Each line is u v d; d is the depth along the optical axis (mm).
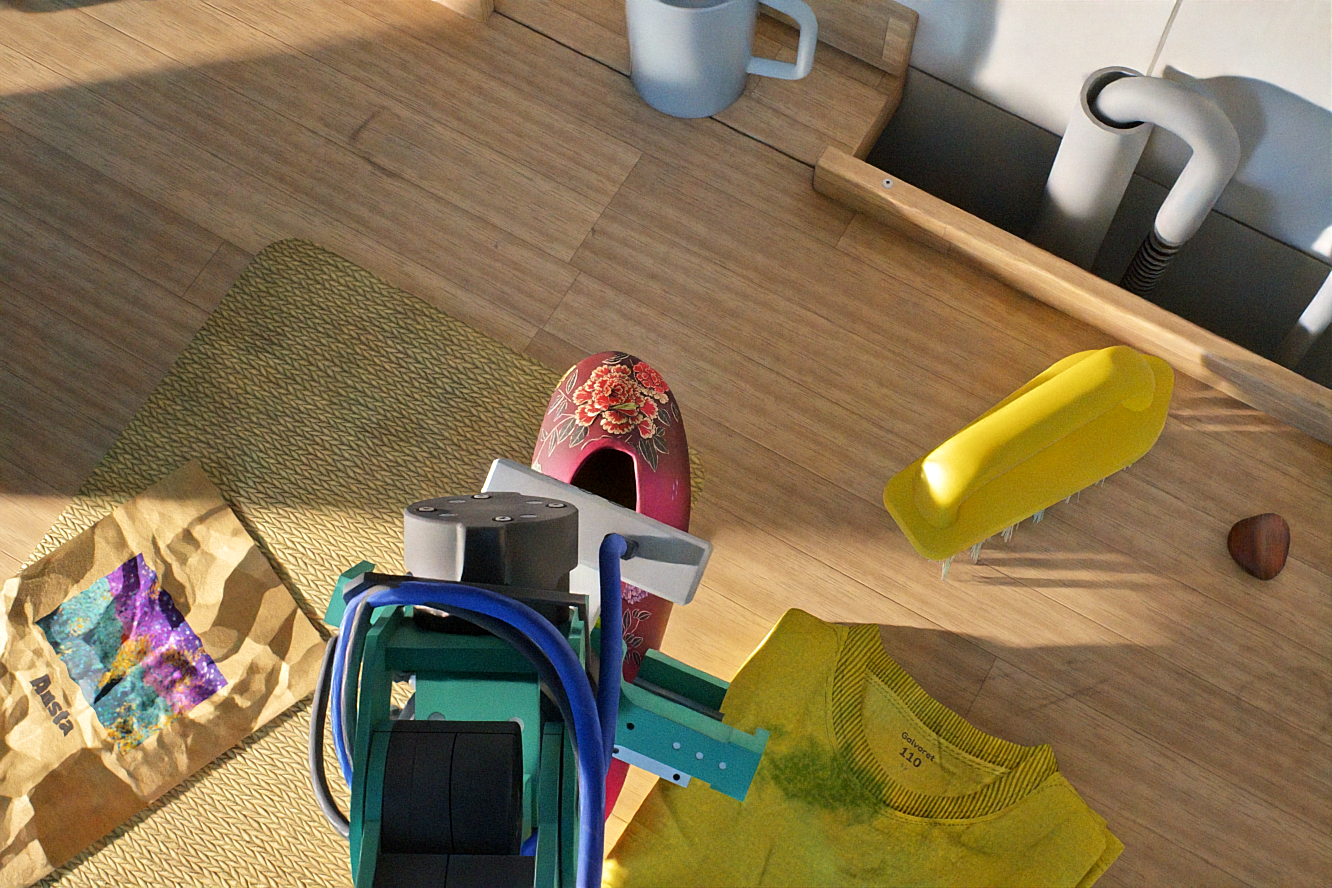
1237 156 916
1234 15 884
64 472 954
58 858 872
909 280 1000
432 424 962
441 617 647
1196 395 974
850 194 1003
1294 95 908
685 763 753
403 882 570
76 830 877
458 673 657
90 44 1058
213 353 978
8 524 943
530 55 1056
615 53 1057
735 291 997
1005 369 979
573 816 585
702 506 948
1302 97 906
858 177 990
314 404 967
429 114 1040
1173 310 1117
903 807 865
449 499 687
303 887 869
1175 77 943
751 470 956
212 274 1000
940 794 878
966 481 867
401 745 596
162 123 1037
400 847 585
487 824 584
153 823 881
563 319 990
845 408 970
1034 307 994
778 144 1033
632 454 866
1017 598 929
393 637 641
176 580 927
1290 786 893
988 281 1000
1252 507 949
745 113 1041
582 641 626
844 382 976
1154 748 900
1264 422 968
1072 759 897
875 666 898
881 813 861
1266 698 910
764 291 997
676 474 880
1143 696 910
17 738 895
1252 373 946
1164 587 932
